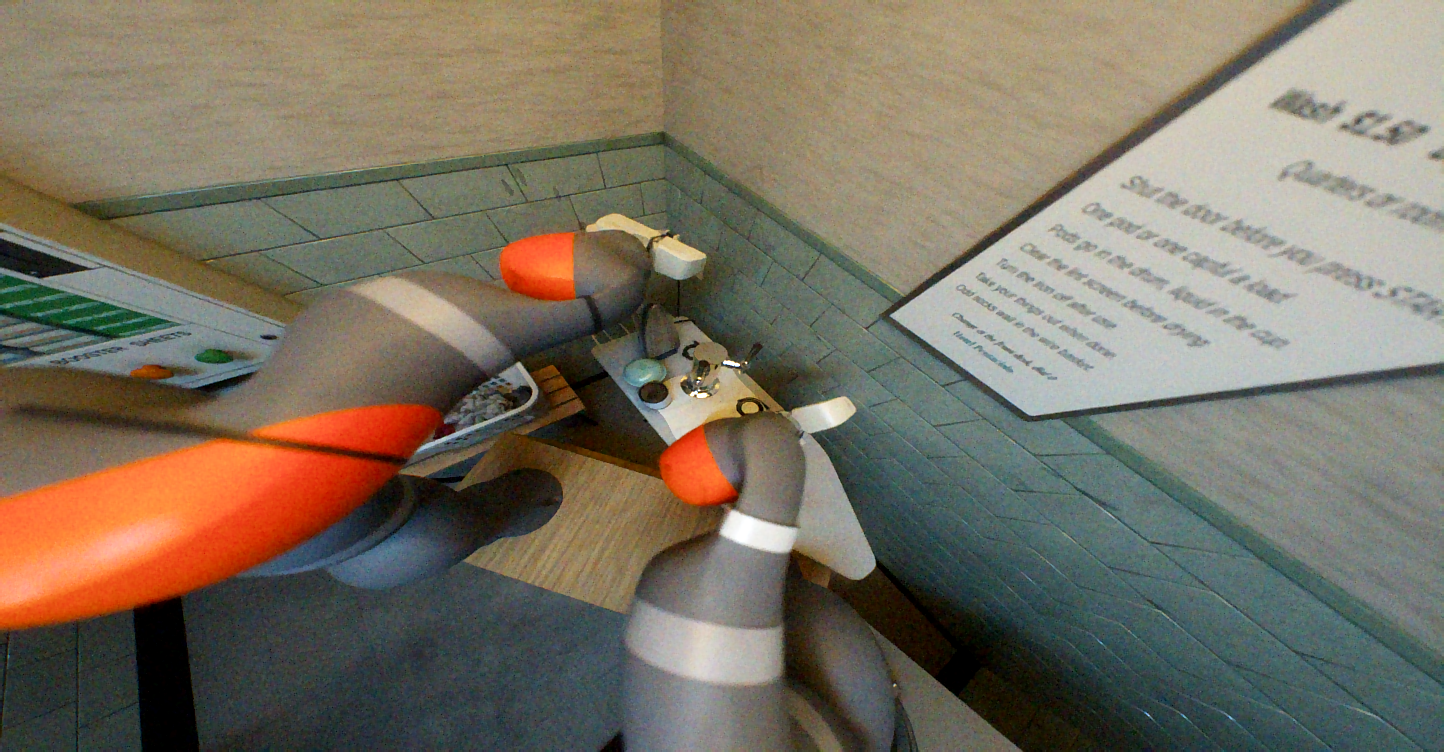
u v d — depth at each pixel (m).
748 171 0.531
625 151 0.632
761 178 0.519
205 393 0.182
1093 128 0.240
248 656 1.046
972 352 0.417
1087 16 0.213
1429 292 0.181
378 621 1.125
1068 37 0.224
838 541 0.670
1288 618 0.338
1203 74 0.196
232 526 0.138
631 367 0.742
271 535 0.151
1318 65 0.167
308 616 1.112
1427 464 0.221
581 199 0.681
